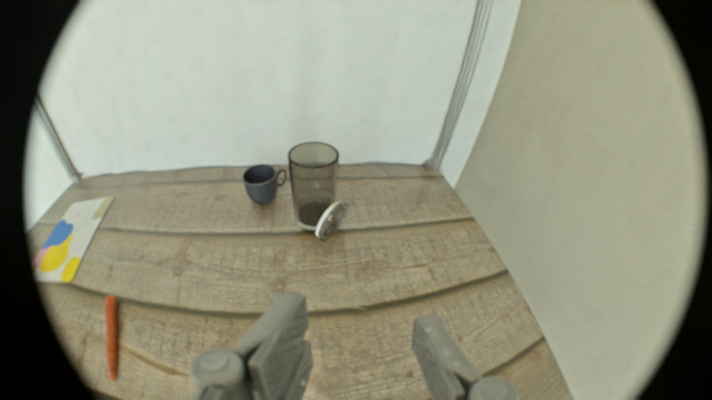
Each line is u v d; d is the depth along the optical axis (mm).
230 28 373
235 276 357
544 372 244
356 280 403
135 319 213
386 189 643
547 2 351
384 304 370
